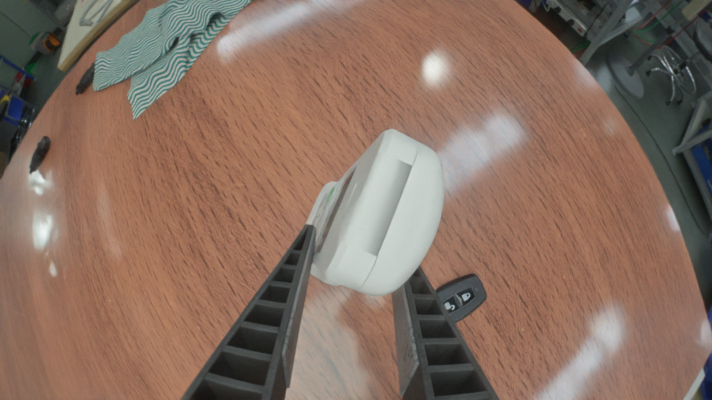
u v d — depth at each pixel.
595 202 0.261
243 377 0.070
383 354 0.248
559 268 0.251
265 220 0.279
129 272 0.277
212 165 0.295
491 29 0.315
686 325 0.205
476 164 0.278
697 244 0.976
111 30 0.400
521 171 0.274
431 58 0.307
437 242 0.266
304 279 0.103
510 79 0.297
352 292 0.261
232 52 0.329
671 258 0.233
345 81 0.305
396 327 0.100
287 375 0.073
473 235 0.265
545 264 0.253
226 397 0.059
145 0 0.407
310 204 0.280
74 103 0.359
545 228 0.261
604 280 0.242
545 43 0.309
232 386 0.055
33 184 0.332
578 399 0.214
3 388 0.233
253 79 0.315
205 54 0.334
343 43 0.318
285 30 0.330
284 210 0.280
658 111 1.195
